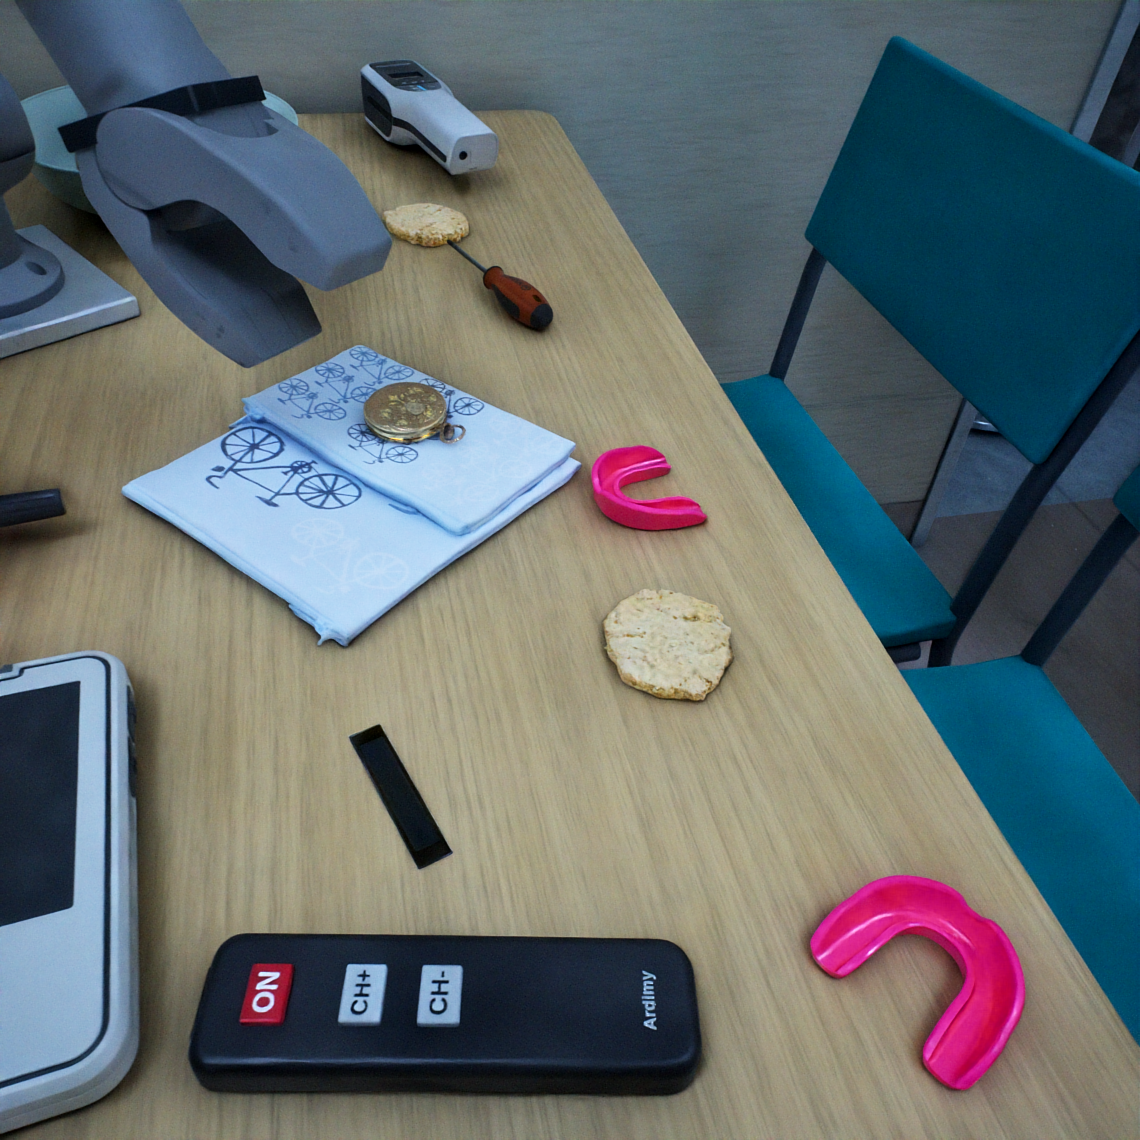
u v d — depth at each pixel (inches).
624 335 28.32
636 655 18.52
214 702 17.82
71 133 18.01
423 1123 12.89
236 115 18.66
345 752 17.13
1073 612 33.30
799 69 44.29
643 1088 12.96
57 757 15.62
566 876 15.56
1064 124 48.93
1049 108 48.20
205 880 15.26
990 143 34.22
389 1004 13.16
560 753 17.31
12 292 26.19
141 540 20.94
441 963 13.60
